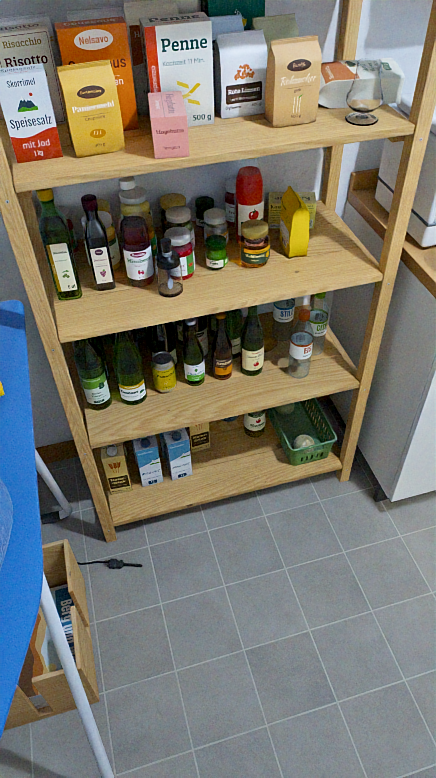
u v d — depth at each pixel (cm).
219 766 146.3
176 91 111.7
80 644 145.2
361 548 187.4
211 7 121.4
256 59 114.5
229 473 196.9
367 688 158.3
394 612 172.6
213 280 142.3
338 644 166.5
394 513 196.1
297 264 146.3
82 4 120.8
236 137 114.4
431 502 198.8
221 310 136.1
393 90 122.3
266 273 143.9
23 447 104.5
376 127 116.3
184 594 177.9
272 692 158.1
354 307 182.5
